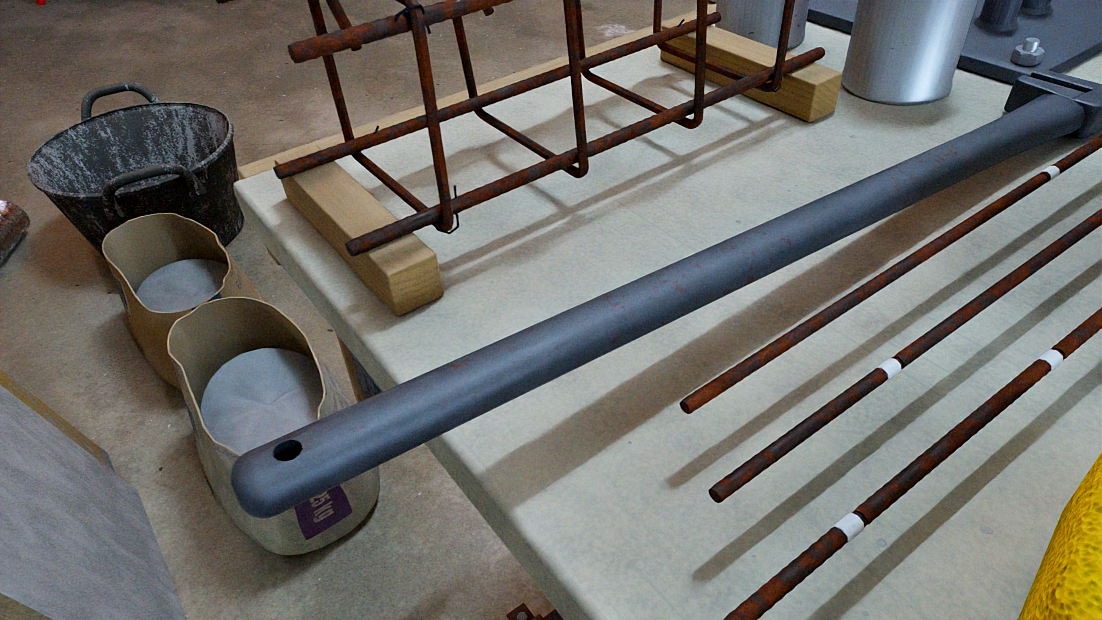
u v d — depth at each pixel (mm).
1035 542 270
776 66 489
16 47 2663
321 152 442
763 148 491
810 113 509
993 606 253
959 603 254
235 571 1066
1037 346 343
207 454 1046
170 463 1220
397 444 247
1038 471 292
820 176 461
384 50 2504
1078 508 230
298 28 2695
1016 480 290
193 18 2819
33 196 1883
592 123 529
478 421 325
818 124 511
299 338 1160
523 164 491
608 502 291
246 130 2107
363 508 1087
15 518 778
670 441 312
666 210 442
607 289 389
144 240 1417
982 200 433
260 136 2075
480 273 405
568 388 337
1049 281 377
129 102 2280
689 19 593
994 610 252
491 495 298
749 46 547
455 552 1070
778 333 358
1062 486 287
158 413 1304
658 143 503
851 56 536
